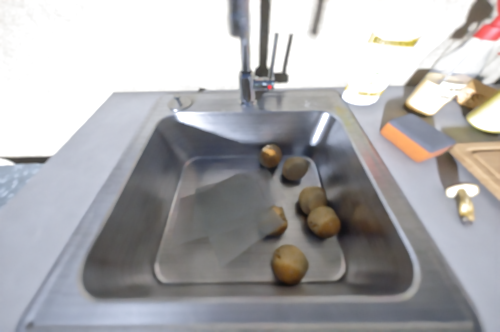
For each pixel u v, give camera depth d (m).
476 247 0.226
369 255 0.295
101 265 0.248
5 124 0.602
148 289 0.279
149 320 0.186
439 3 0.346
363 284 0.272
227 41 0.398
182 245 0.388
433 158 0.321
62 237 0.245
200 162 0.539
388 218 0.258
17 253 0.233
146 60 0.431
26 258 0.229
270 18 0.364
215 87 0.493
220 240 0.393
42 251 0.234
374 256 0.283
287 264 0.299
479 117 0.359
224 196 0.463
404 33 0.304
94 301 0.198
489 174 0.272
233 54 0.421
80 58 0.426
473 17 0.365
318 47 0.410
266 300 0.196
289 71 0.457
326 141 0.454
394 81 0.482
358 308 0.189
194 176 0.506
